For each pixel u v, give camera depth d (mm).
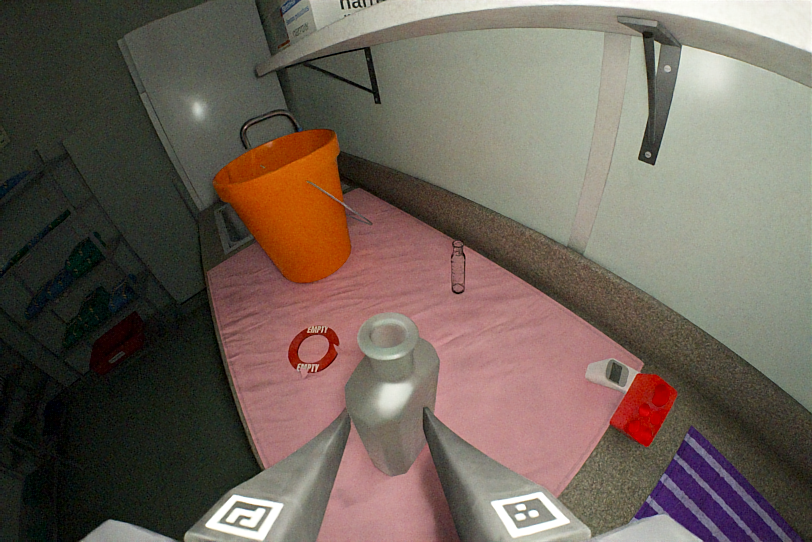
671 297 302
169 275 1747
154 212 1486
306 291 597
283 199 443
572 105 300
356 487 311
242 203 439
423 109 541
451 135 524
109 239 1338
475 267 566
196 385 1477
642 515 198
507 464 301
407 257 622
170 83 767
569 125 321
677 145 212
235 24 785
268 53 937
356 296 563
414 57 466
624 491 230
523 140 401
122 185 1263
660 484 215
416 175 701
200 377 1519
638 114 234
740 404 208
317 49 282
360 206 821
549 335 424
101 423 1278
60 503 788
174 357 1665
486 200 551
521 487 63
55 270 1121
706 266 238
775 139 110
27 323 865
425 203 686
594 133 296
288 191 437
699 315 267
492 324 463
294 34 334
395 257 628
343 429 139
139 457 1116
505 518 50
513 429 333
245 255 748
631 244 331
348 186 936
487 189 531
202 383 1484
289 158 610
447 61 416
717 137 166
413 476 313
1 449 626
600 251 385
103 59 827
